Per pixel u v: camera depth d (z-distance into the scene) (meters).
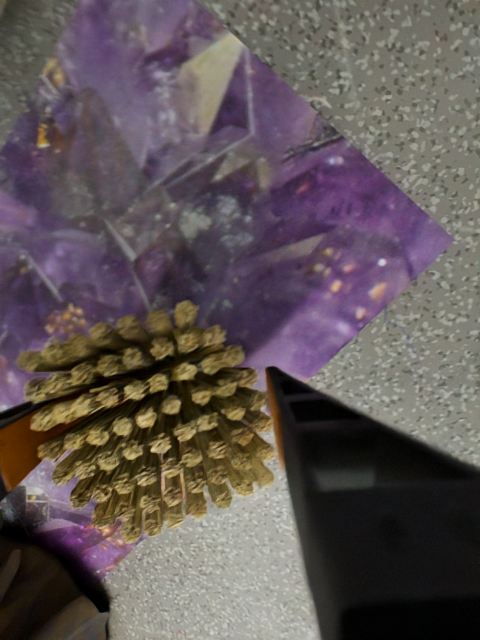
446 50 0.094
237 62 0.102
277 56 0.101
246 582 0.145
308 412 0.064
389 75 0.097
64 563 0.157
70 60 0.109
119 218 0.118
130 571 0.154
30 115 0.115
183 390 0.106
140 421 0.070
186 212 0.114
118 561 0.152
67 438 0.071
